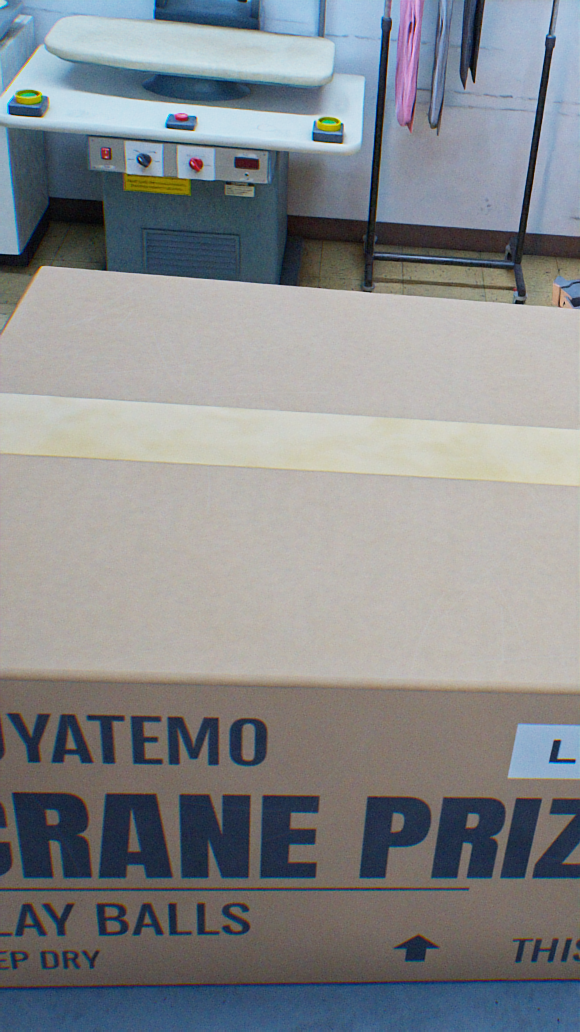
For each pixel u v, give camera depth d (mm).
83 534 468
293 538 485
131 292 622
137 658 421
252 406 555
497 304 669
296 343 605
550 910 513
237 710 427
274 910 494
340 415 559
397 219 4549
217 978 516
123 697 418
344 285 4290
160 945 499
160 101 3569
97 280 627
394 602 463
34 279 619
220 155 3465
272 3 4047
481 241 4645
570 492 537
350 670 431
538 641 457
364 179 4442
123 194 3700
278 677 424
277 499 503
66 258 4156
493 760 456
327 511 502
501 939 521
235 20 3856
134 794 446
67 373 555
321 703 430
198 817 457
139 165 3448
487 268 4562
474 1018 525
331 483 517
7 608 431
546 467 549
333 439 543
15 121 3328
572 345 645
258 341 602
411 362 607
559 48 4270
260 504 499
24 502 479
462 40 3893
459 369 608
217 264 3868
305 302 640
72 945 493
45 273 625
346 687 427
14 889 469
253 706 427
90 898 477
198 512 489
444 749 450
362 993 527
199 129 3442
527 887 503
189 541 474
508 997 535
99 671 414
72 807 447
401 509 510
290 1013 515
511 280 4510
